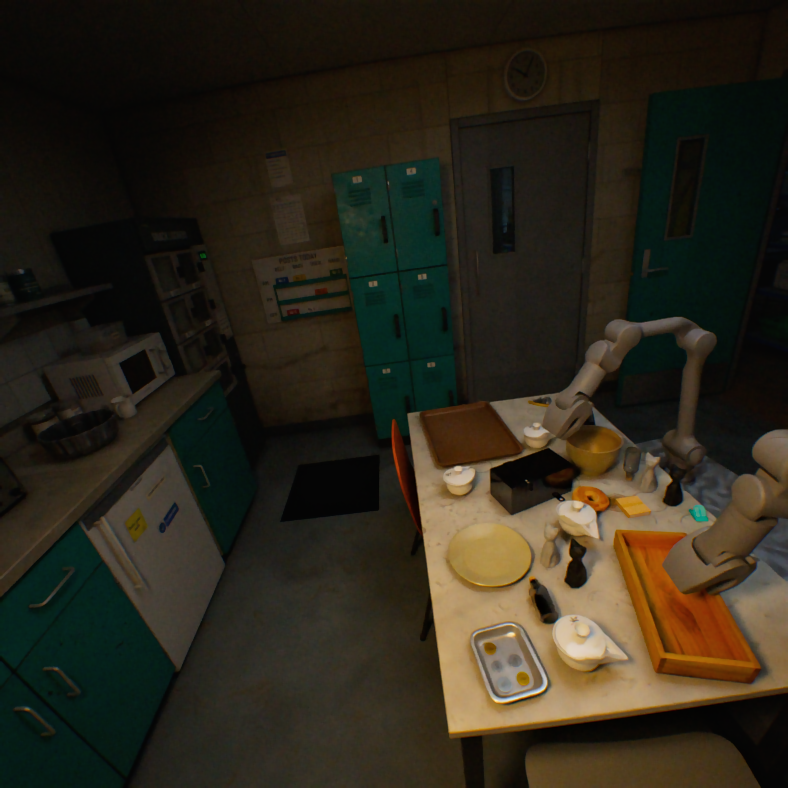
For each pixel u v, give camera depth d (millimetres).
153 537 1448
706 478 1170
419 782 1111
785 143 2196
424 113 2315
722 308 2595
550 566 886
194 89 2160
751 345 3620
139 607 1318
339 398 3140
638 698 626
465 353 3000
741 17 2130
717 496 1097
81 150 2069
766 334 3427
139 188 2438
